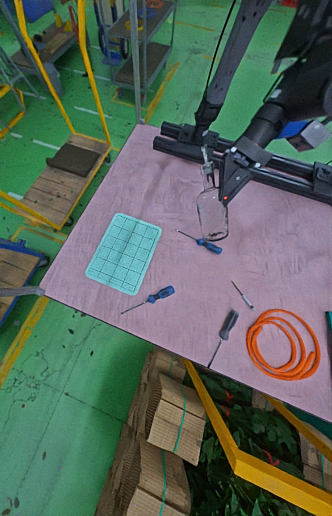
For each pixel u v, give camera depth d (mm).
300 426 531
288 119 194
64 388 1018
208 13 2860
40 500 855
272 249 488
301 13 158
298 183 526
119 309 420
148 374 724
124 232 492
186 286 444
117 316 415
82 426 959
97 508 694
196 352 392
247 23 277
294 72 181
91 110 1911
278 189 565
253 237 500
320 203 549
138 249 475
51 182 1300
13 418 964
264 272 463
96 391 1017
